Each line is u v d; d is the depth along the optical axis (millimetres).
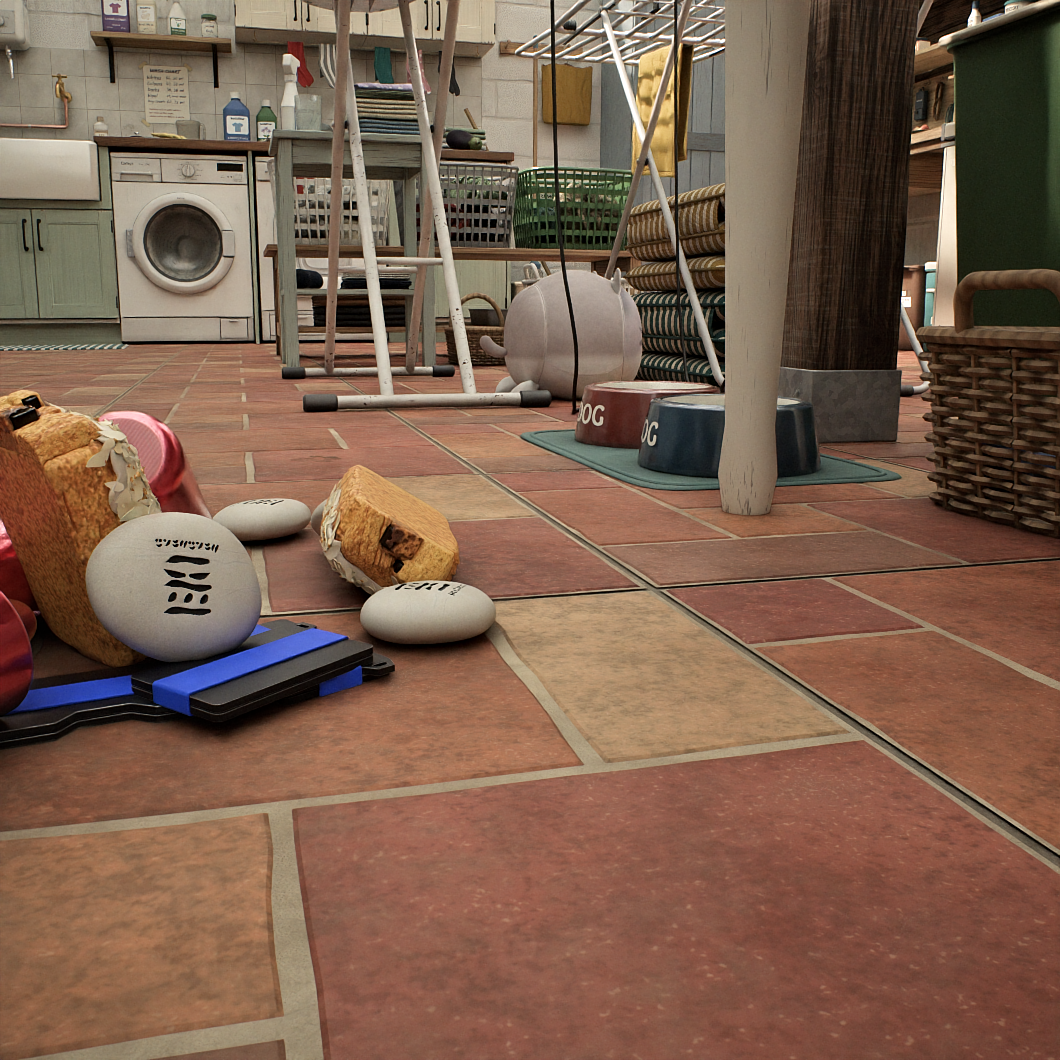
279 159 2698
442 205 1905
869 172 1240
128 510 445
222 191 4716
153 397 1914
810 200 1259
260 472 1039
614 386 1337
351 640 466
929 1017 239
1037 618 554
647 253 2362
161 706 408
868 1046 229
